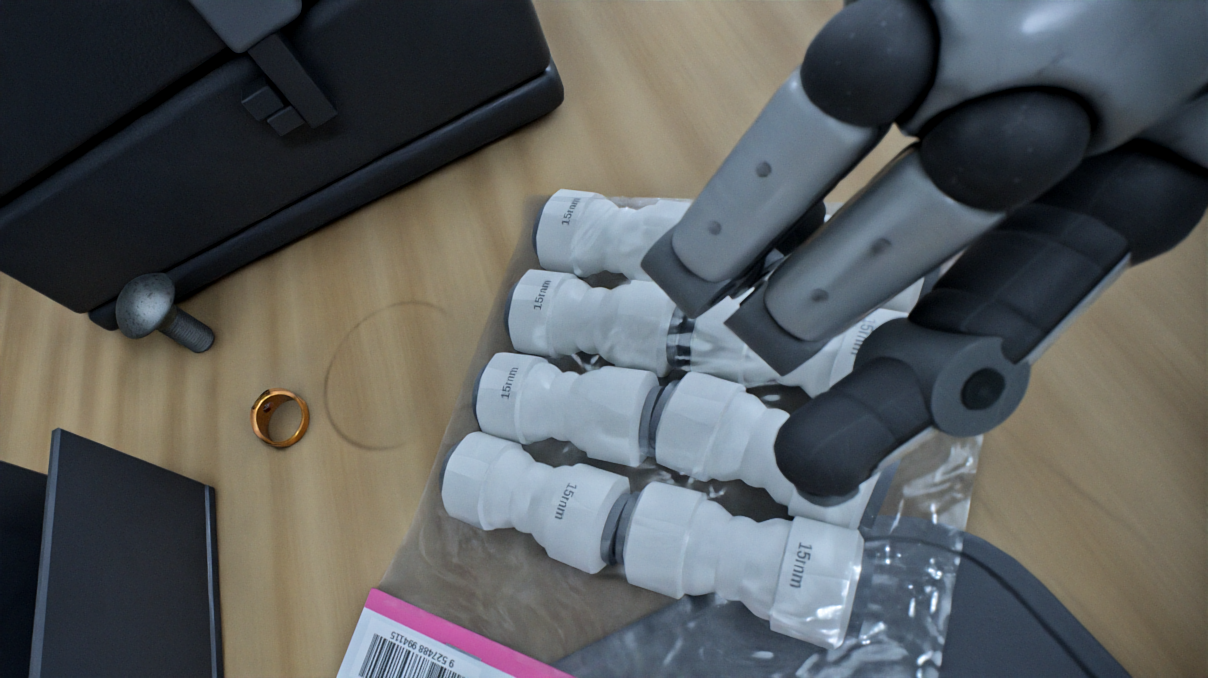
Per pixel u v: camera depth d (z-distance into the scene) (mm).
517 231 255
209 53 223
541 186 258
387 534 231
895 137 202
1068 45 69
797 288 99
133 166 257
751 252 103
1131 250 84
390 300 272
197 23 213
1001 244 89
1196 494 144
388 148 267
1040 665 143
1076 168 85
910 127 82
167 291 278
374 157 270
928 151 79
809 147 86
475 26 227
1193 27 66
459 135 266
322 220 296
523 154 269
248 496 267
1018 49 70
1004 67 71
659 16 263
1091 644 141
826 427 92
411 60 235
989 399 88
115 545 218
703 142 232
